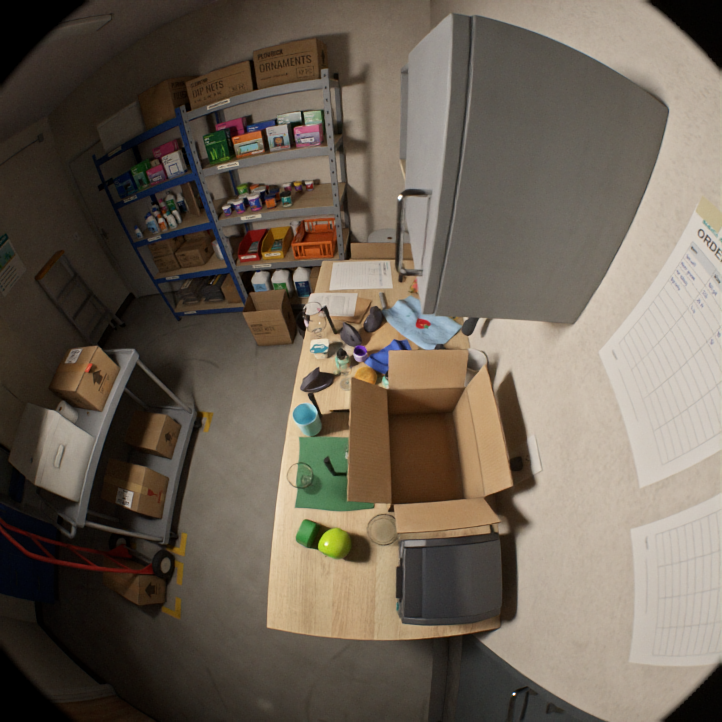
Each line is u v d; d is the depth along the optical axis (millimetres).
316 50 802
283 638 1031
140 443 1385
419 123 323
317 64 879
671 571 122
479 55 127
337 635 499
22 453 530
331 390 925
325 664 940
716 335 126
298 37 884
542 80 131
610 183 200
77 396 843
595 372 353
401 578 514
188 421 1673
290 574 599
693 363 162
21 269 1050
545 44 94
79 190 1434
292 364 2101
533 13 161
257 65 841
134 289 2675
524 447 573
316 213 1631
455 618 414
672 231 166
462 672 701
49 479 561
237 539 1376
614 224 243
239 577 1237
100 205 1671
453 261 333
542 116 165
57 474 612
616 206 222
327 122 1135
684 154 98
